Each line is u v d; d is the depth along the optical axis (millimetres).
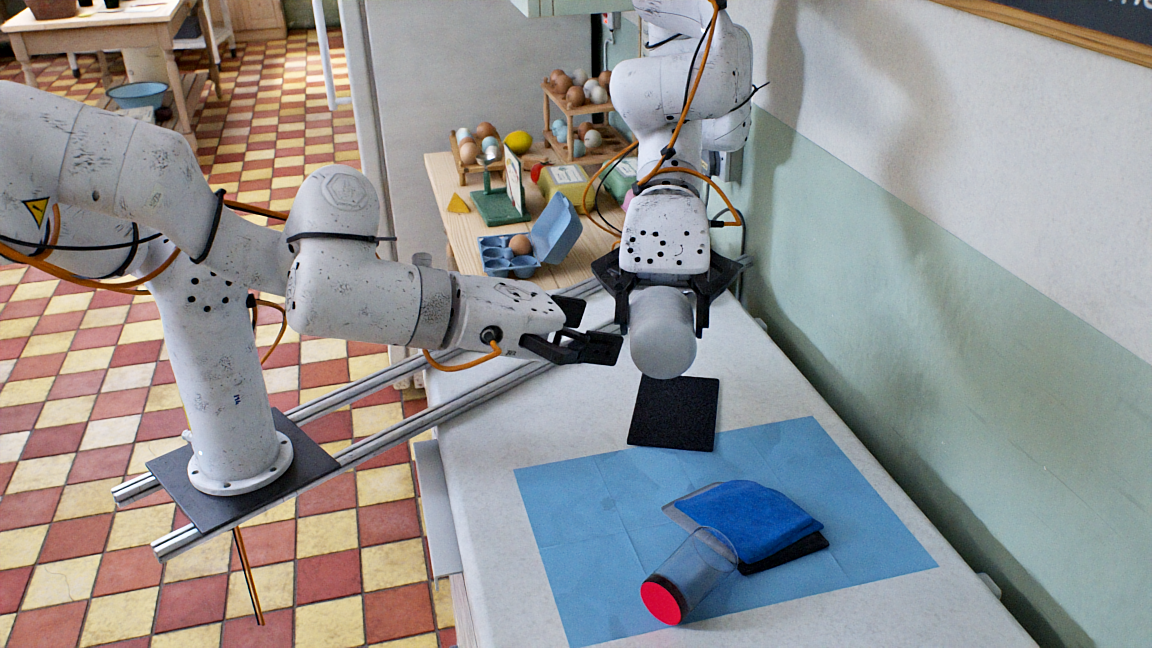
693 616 950
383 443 1197
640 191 1041
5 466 2576
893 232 1209
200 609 2095
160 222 764
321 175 796
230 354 1030
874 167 1233
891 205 1205
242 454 1090
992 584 1005
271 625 2049
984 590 972
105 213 760
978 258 1046
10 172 695
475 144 2233
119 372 2996
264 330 3217
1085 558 946
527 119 2482
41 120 710
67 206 879
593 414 1269
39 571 2214
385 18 2269
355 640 2006
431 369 1383
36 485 2499
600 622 946
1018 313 993
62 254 891
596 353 863
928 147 1110
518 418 1265
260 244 863
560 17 2373
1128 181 826
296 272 767
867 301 1299
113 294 3487
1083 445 926
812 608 956
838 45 1280
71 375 2988
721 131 1415
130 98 4918
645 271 1001
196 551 2260
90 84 6239
